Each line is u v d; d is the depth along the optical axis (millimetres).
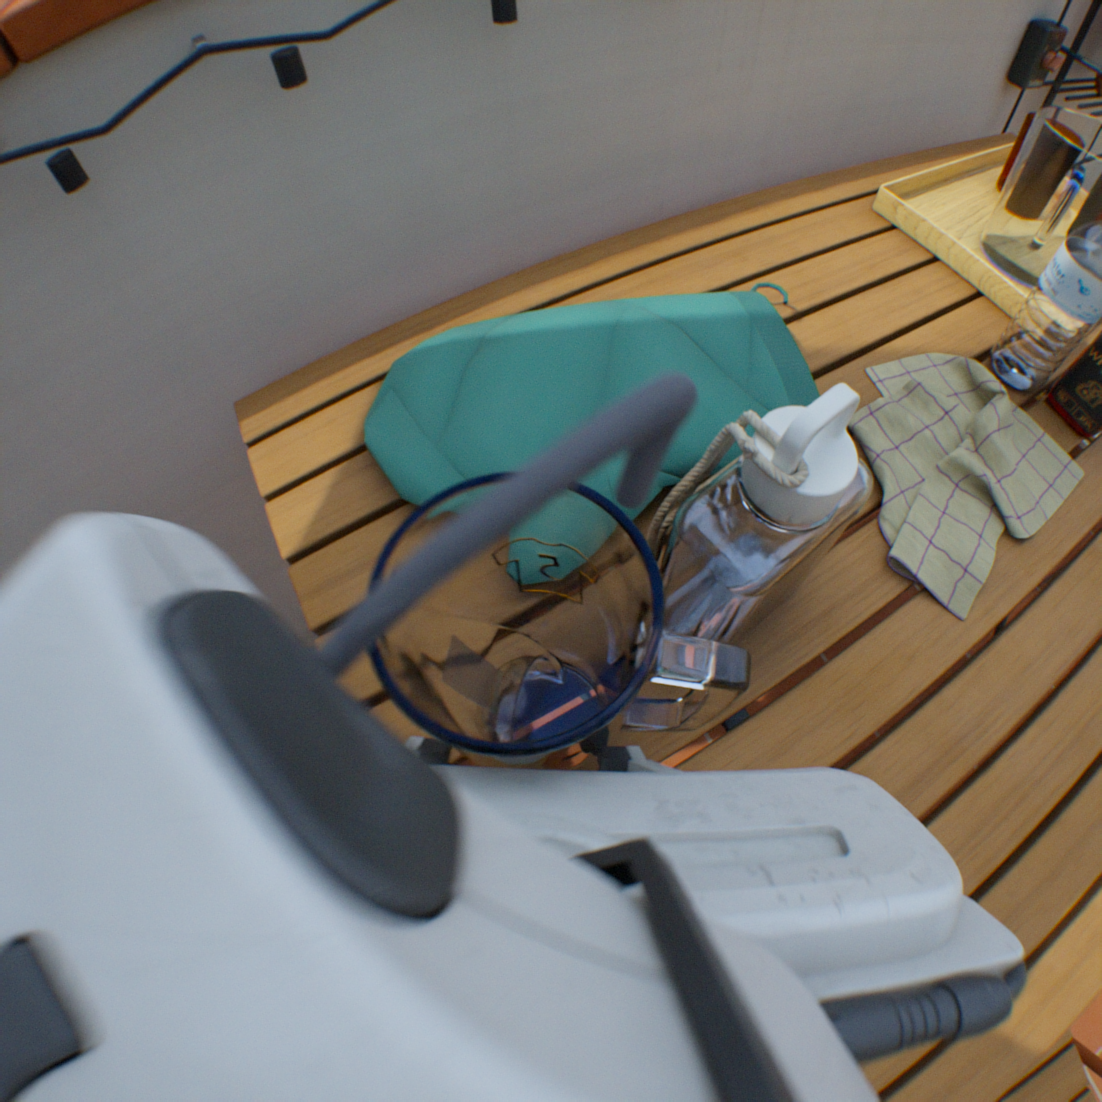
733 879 102
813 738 311
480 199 468
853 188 540
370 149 384
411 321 468
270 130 334
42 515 468
